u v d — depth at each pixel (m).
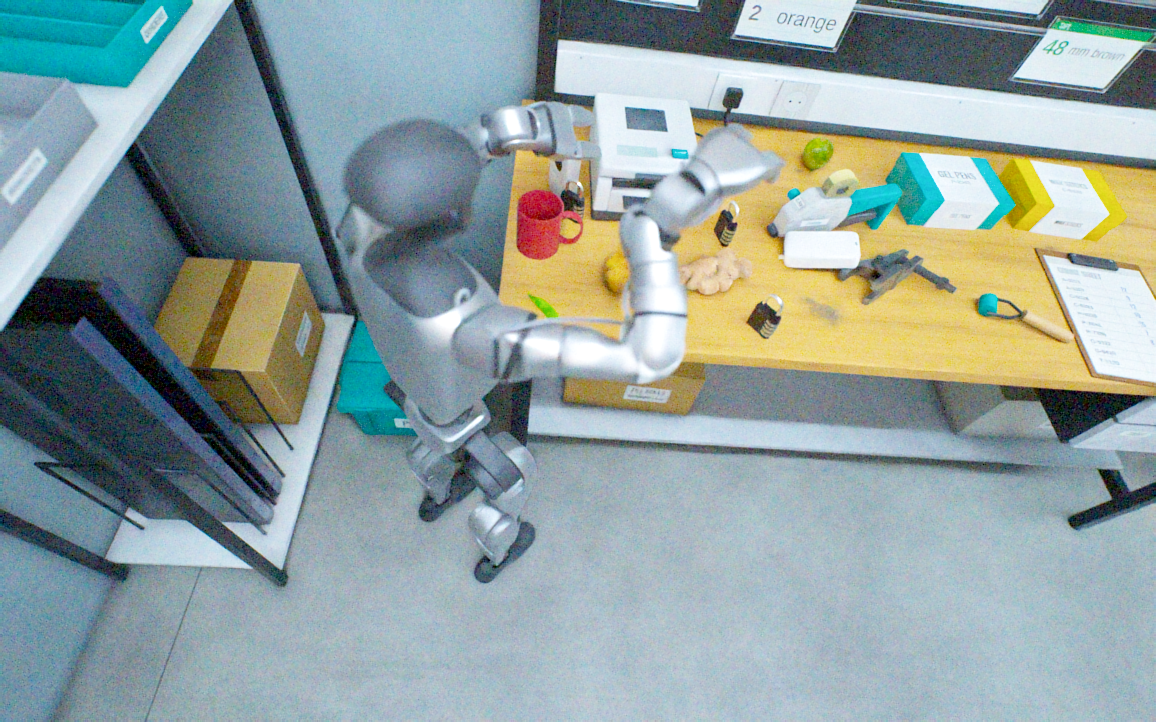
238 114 1.415
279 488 1.587
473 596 1.582
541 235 1.028
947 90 1.290
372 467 1.748
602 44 1.232
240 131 1.454
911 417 1.796
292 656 1.457
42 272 1.219
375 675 1.455
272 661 1.446
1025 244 1.267
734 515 1.794
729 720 1.488
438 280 0.715
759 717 1.499
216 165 1.540
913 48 1.218
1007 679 1.619
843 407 1.788
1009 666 1.639
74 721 1.338
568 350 0.701
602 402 1.674
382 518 1.669
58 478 1.218
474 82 1.340
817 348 1.040
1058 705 1.597
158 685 1.393
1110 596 1.787
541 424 1.639
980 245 1.248
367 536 1.637
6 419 1.059
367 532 1.643
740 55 1.234
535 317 0.725
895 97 1.279
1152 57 1.228
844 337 1.061
